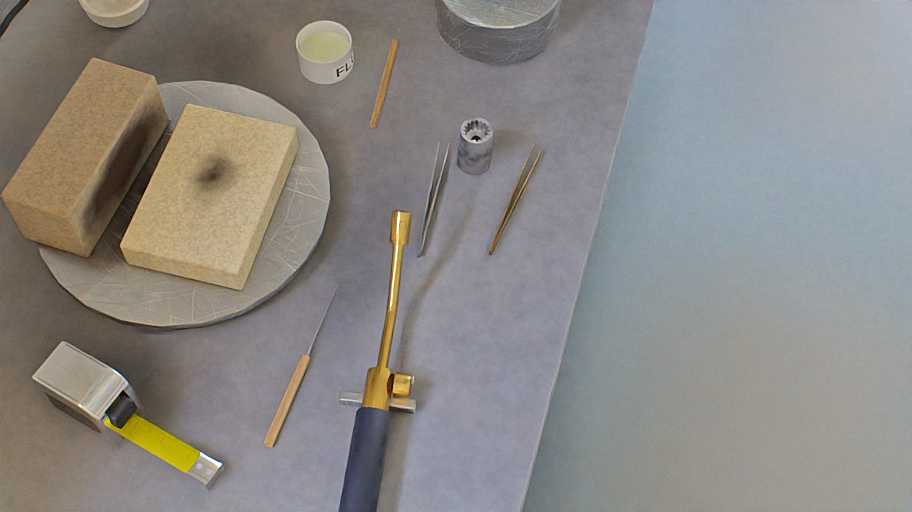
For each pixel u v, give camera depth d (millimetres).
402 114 1049
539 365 923
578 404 1878
